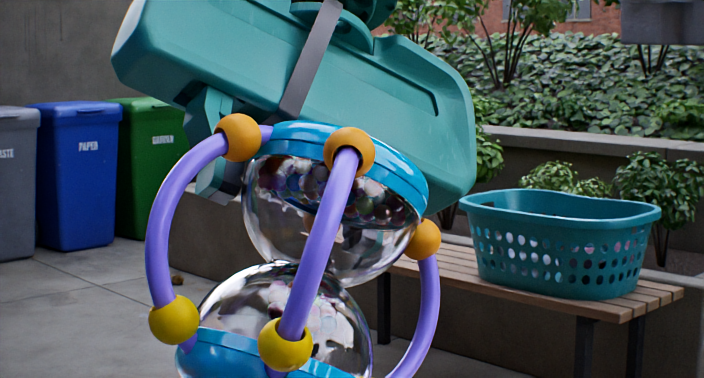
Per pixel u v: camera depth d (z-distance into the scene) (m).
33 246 5.200
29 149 5.078
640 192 3.131
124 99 5.709
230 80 0.420
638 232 2.849
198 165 0.370
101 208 5.483
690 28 3.049
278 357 0.329
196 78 0.415
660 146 3.596
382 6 0.517
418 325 0.437
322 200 0.337
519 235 2.964
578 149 3.874
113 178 5.509
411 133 0.482
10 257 5.110
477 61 5.487
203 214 4.743
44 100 5.734
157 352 3.592
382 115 0.474
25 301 4.298
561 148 3.936
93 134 5.358
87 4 5.870
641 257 2.740
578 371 2.662
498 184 4.237
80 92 5.908
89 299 4.359
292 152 0.381
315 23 0.453
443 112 0.505
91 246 5.481
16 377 3.255
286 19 0.461
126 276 4.828
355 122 0.459
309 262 0.327
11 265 5.042
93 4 5.901
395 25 5.411
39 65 5.683
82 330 3.859
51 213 5.364
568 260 2.648
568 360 3.195
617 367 3.049
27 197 5.119
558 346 3.221
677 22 3.108
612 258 2.627
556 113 4.418
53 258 5.234
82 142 5.314
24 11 5.568
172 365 3.442
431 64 0.501
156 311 0.354
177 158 5.801
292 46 0.453
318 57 0.450
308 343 0.334
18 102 5.610
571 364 3.187
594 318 2.584
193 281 4.737
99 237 5.505
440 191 0.489
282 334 0.332
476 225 2.880
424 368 3.425
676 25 3.111
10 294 4.419
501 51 5.552
